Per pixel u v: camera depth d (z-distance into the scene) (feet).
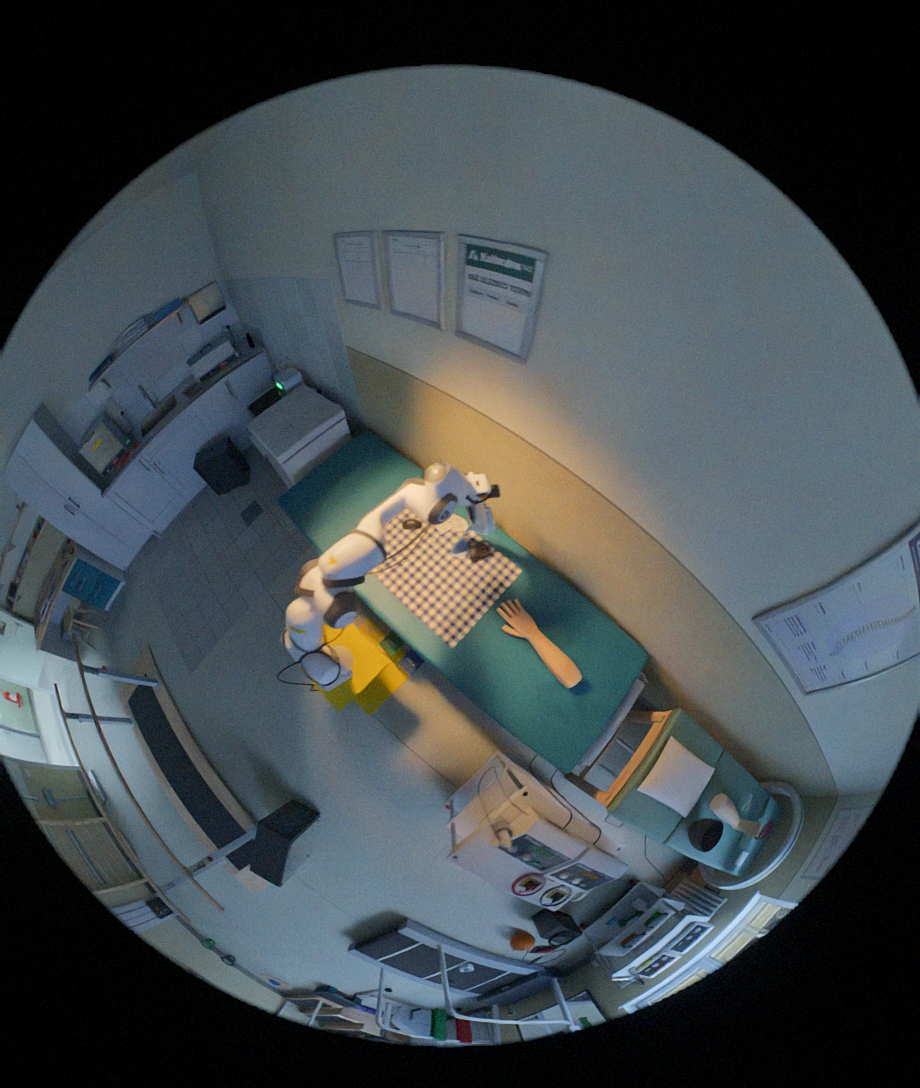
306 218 1.976
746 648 2.427
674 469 2.077
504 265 1.674
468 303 2.210
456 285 2.074
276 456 4.662
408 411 4.378
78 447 3.621
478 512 3.192
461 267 1.871
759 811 2.323
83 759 3.274
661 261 0.932
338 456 5.249
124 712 4.654
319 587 2.521
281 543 7.055
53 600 3.448
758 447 1.319
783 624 1.794
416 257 2.017
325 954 2.282
